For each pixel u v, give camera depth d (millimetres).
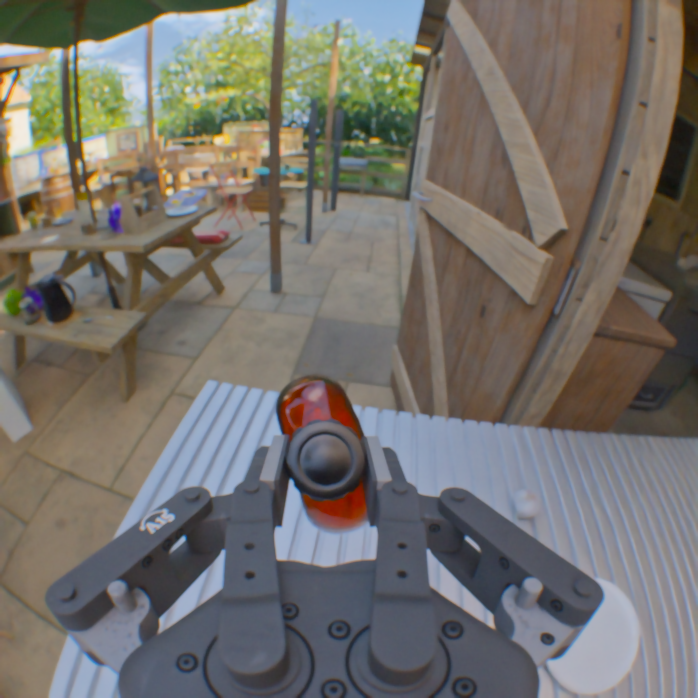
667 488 489
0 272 2215
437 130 1018
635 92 308
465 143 824
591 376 703
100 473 1119
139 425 1359
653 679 203
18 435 1124
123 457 1207
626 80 319
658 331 626
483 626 53
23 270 1445
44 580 699
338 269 2962
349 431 122
